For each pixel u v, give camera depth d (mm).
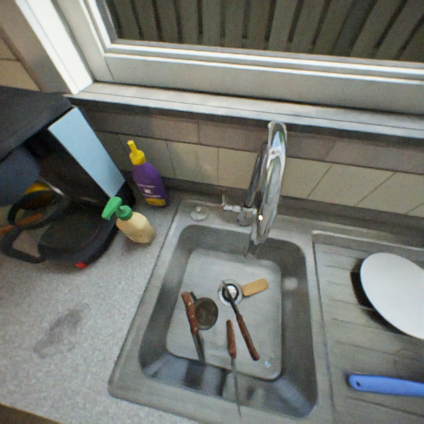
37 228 351
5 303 411
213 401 325
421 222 519
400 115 360
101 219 494
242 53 354
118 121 451
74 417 313
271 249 575
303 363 396
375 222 553
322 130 342
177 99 384
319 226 539
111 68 402
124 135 478
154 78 402
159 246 496
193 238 607
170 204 580
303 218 552
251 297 579
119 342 373
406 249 503
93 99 383
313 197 538
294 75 347
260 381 448
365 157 402
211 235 579
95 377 342
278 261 624
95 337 378
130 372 345
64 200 388
